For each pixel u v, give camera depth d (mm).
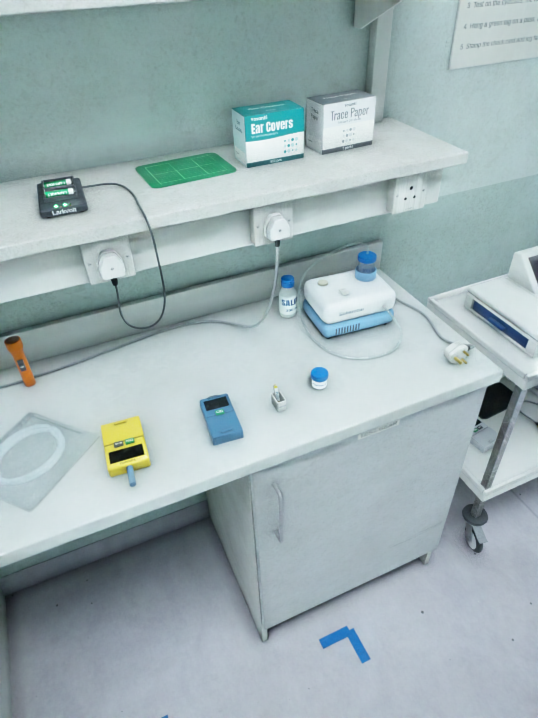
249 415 1149
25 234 885
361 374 1242
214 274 1403
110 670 1597
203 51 1087
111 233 915
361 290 1327
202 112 1155
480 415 1950
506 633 1650
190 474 1030
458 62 1336
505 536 1906
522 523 1945
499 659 1593
